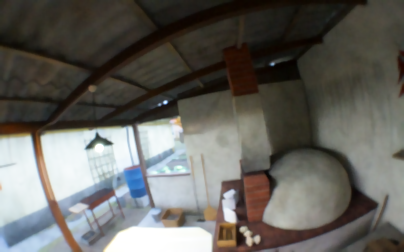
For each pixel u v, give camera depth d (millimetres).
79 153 3591
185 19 732
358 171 1052
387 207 507
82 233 1961
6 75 356
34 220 1513
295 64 2269
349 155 1238
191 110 2654
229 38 1287
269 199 1235
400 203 359
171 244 1177
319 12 958
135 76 1460
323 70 1537
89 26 557
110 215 2854
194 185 2731
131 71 1300
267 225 1170
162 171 5583
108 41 763
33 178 1890
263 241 972
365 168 935
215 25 1065
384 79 577
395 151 525
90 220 2519
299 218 968
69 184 2956
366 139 932
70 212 2666
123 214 2777
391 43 371
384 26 365
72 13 405
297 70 2271
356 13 599
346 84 1145
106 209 3153
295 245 865
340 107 1348
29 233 1215
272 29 1289
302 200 1011
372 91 765
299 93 2253
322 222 863
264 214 1241
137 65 1258
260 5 640
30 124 842
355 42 793
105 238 1954
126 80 1399
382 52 506
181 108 2688
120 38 835
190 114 2662
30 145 1985
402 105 424
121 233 1338
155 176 2863
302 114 2266
